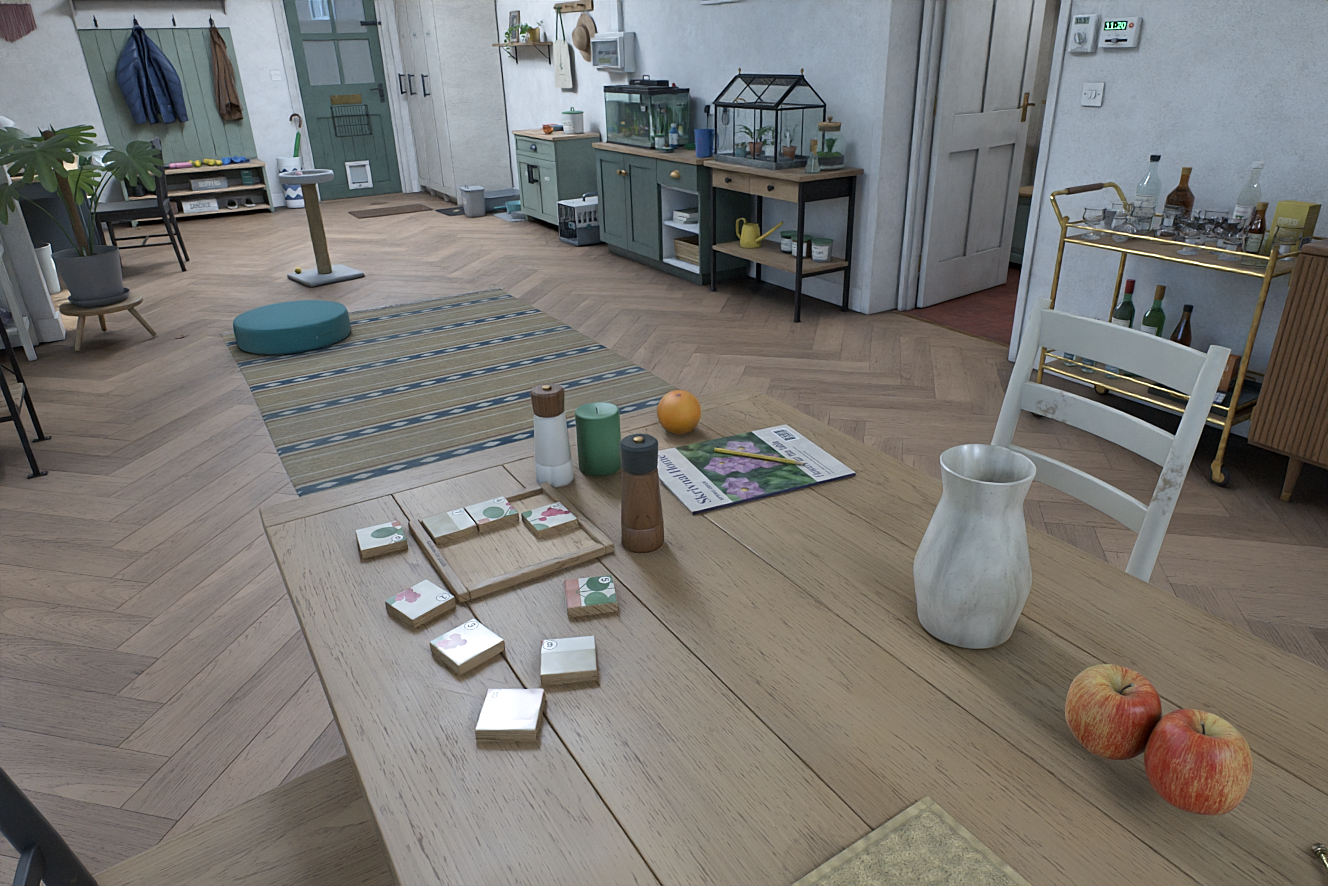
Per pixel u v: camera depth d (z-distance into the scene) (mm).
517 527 1204
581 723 859
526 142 7068
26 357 4390
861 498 1266
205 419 3574
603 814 756
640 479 1101
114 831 1674
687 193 5549
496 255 6295
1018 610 926
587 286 5409
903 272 4661
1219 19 2919
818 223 4882
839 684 901
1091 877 687
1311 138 2777
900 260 4688
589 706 881
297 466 3130
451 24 7754
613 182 5924
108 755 1858
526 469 1381
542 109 7601
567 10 6745
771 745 825
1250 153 2936
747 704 878
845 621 1002
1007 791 768
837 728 843
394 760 820
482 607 1042
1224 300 3122
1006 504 877
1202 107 3030
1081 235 3118
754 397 1641
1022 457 917
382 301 5206
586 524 1191
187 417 3599
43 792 1768
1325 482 2834
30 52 7237
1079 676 770
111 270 4413
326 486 2979
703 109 5558
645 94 5405
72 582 2479
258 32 8032
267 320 4343
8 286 4186
